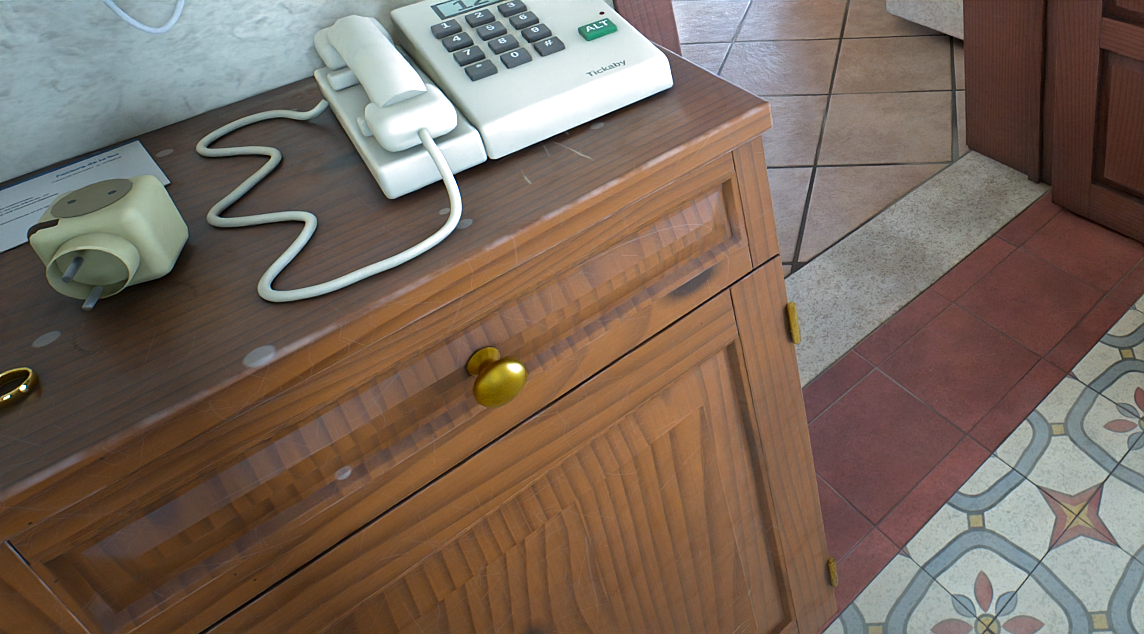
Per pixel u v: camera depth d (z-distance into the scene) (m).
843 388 1.399
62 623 0.429
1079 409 1.336
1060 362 1.420
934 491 1.226
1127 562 1.120
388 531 0.545
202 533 0.465
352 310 0.473
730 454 0.778
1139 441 1.279
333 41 0.629
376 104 0.557
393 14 0.692
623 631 0.738
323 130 0.650
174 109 0.676
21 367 0.449
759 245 0.716
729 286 0.707
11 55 0.599
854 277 1.630
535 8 0.708
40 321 0.480
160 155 0.631
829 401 1.377
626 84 0.644
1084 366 1.410
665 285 0.658
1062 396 1.360
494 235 0.525
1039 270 1.618
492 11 0.701
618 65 0.648
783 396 0.801
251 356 0.447
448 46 0.649
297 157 0.618
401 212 0.552
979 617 1.070
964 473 1.249
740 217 0.692
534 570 0.645
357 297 0.482
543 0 0.719
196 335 0.463
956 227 1.744
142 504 0.440
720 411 0.750
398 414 0.527
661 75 0.663
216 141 0.645
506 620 0.639
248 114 0.679
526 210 0.546
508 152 0.598
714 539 0.792
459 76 0.627
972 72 1.883
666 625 0.778
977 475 1.245
